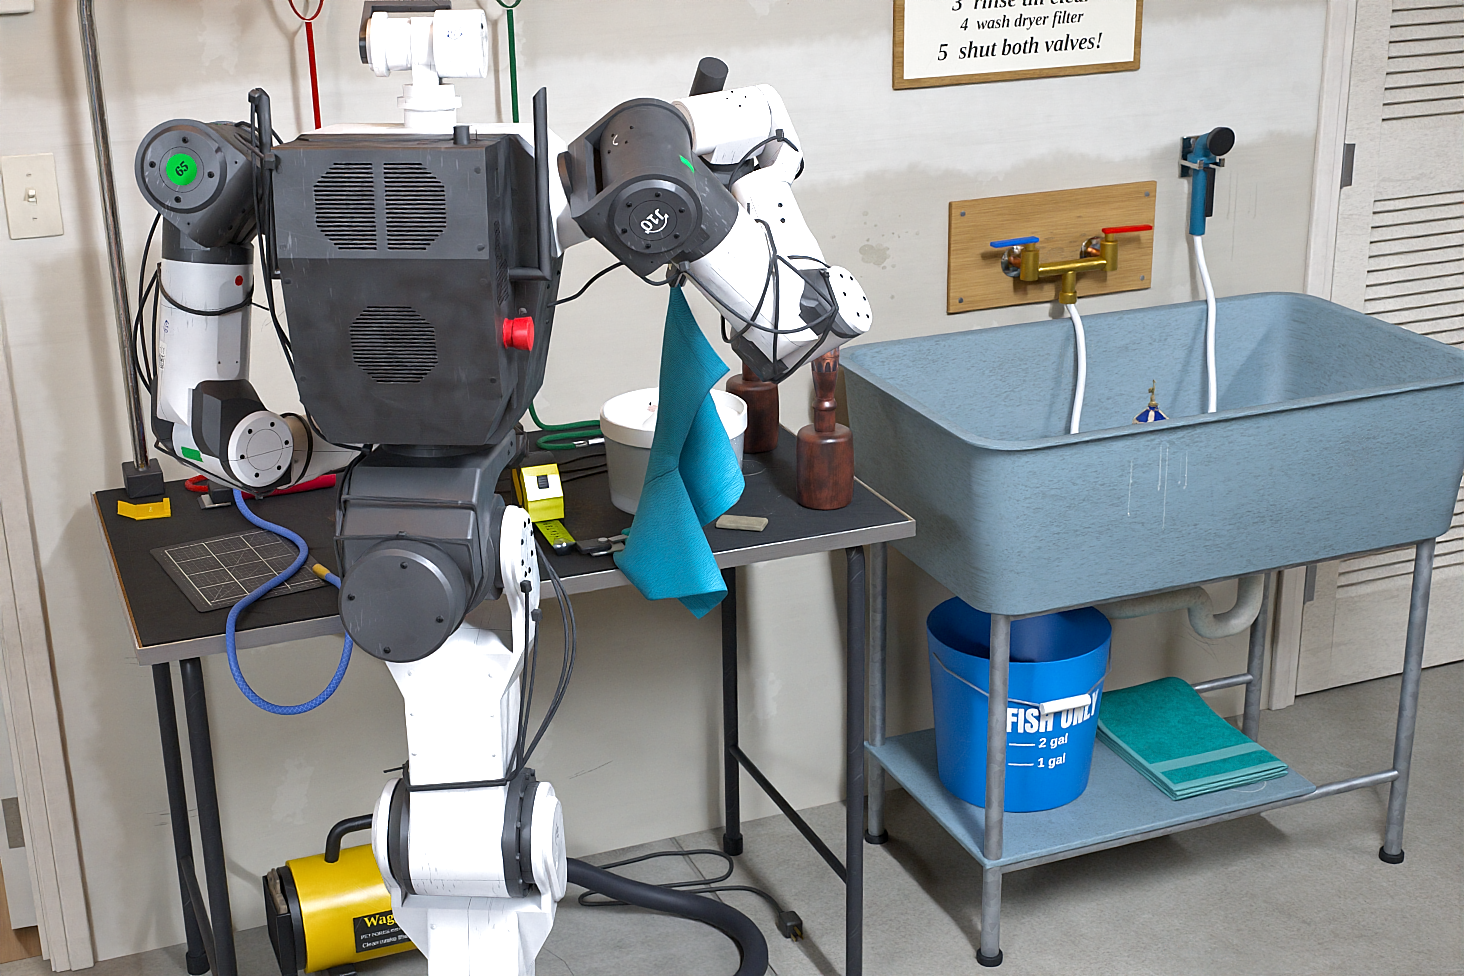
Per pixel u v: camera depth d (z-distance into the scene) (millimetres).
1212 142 3314
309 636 2422
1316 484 2972
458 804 2159
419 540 1909
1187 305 3400
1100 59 3277
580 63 2963
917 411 2881
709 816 3471
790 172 2196
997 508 2785
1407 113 3565
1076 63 3262
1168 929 3162
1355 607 3886
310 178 1813
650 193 1884
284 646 3077
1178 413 3440
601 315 3102
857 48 3122
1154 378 3404
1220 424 2858
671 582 2513
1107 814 3140
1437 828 3443
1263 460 2915
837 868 2958
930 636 3141
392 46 1957
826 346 2127
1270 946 3113
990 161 3274
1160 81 3347
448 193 1805
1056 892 3270
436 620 1890
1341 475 2984
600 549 2588
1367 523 3042
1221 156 3440
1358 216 3590
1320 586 3834
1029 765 3108
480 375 1877
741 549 2610
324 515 2748
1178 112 3379
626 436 2682
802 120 3126
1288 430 2910
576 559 2583
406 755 3214
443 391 1889
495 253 1847
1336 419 2937
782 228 2168
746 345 2092
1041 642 3309
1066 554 2843
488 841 2156
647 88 3014
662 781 3413
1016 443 2740
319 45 2814
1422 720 3823
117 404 2865
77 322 2808
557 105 2970
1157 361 3398
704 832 3469
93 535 2912
